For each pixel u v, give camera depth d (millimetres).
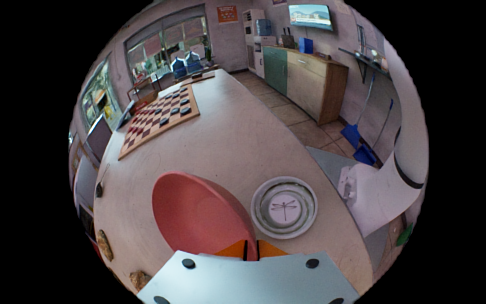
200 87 540
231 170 251
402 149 68
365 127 1053
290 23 1163
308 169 237
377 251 123
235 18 1638
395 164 84
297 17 862
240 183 233
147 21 664
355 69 813
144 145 331
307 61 1041
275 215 185
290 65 1328
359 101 999
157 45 1506
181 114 383
